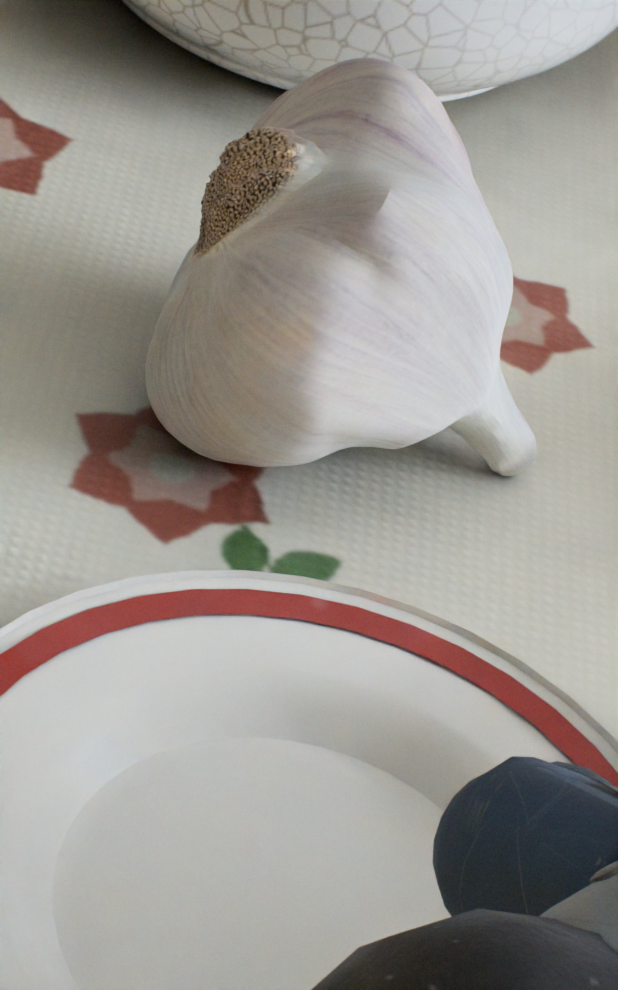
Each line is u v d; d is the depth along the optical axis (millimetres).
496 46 438
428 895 313
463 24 432
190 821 313
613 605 371
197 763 321
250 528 365
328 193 349
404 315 346
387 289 342
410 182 353
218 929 301
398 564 367
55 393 378
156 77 455
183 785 317
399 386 355
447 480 385
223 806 316
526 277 434
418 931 103
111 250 410
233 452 359
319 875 311
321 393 346
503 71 446
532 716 330
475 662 335
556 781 162
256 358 342
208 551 359
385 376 352
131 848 307
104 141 435
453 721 329
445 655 335
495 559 373
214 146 442
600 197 461
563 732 329
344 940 304
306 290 338
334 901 309
